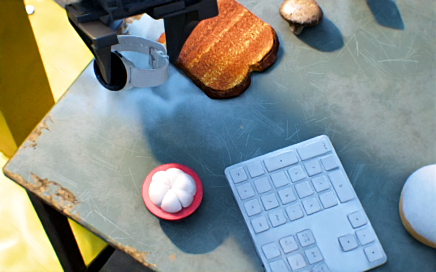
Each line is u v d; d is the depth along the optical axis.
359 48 0.973
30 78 1.385
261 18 0.986
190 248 0.869
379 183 0.905
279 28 0.981
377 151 0.920
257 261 0.865
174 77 0.950
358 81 0.955
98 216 0.881
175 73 0.953
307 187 0.891
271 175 0.894
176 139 0.919
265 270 0.858
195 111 0.934
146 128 0.924
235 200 0.889
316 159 0.907
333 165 0.903
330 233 0.873
